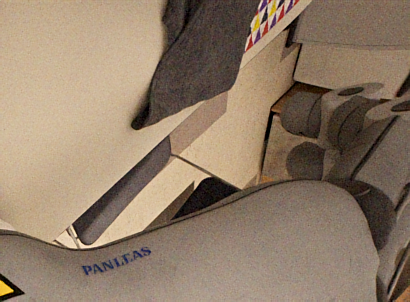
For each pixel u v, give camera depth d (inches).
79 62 20.69
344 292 4.76
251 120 107.83
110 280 4.25
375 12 77.25
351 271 4.60
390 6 76.03
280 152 119.50
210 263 4.27
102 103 23.45
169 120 29.30
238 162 116.13
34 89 19.58
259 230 4.36
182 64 25.80
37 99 20.02
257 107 106.37
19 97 19.20
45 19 18.04
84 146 24.22
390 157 5.59
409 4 74.97
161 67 25.31
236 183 123.43
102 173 26.80
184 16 24.20
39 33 18.19
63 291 4.02
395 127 5.99
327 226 4.41
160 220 99.50
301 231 4.36
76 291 4.10
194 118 86.41
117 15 20.87
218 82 28.77
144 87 25.41
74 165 24.43
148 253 4.38
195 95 28.76
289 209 4.45
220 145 102.10
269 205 4.51
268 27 32.32
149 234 4.63
